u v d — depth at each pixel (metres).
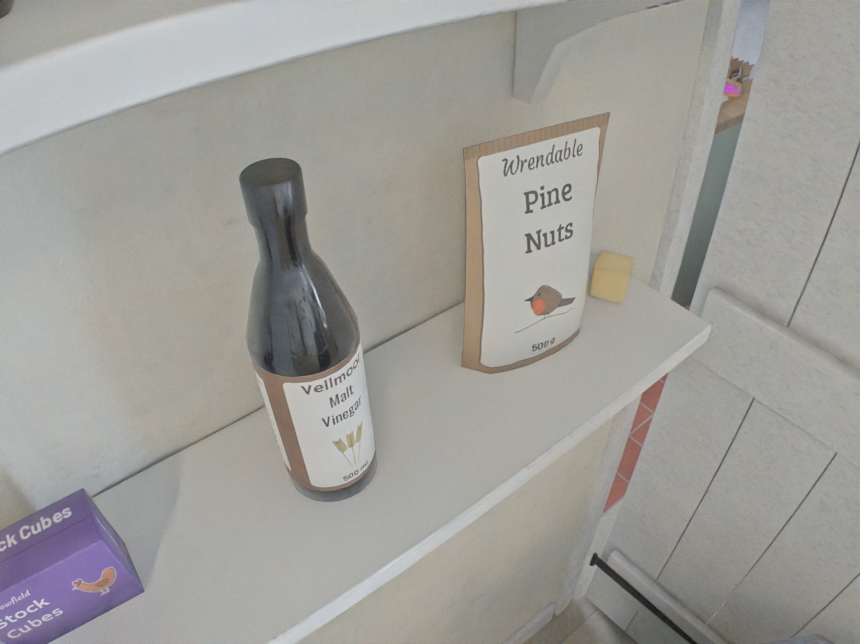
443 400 0.492
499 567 1.092
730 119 1.942
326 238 0.445
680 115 0.672
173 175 0.345
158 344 0.398
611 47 0.533
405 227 0.491
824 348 0.766
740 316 0.834
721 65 0.639
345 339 0.338
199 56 0.152
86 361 0.368
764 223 0.764
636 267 0.797
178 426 0.446
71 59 0.131
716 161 2.053
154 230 0.355
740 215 0.788
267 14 0.158
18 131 0.132
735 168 0.762
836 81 0.603
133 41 0.139
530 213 0.432
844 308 0.718
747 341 0.842
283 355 0.325
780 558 0.985
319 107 0.384
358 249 0.471
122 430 0.413
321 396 0.346
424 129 0.449
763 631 1.096
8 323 0.320
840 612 0.912
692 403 1.012
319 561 0.387
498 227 0.429
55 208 0.307
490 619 1.255
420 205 0.489
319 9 0.167
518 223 0.432
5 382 0.335
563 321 0.511
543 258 0.457
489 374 0.513
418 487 0.431
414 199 0.481
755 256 0.797
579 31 0.403
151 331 0.389
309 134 0.390
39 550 0.311
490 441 0.461
